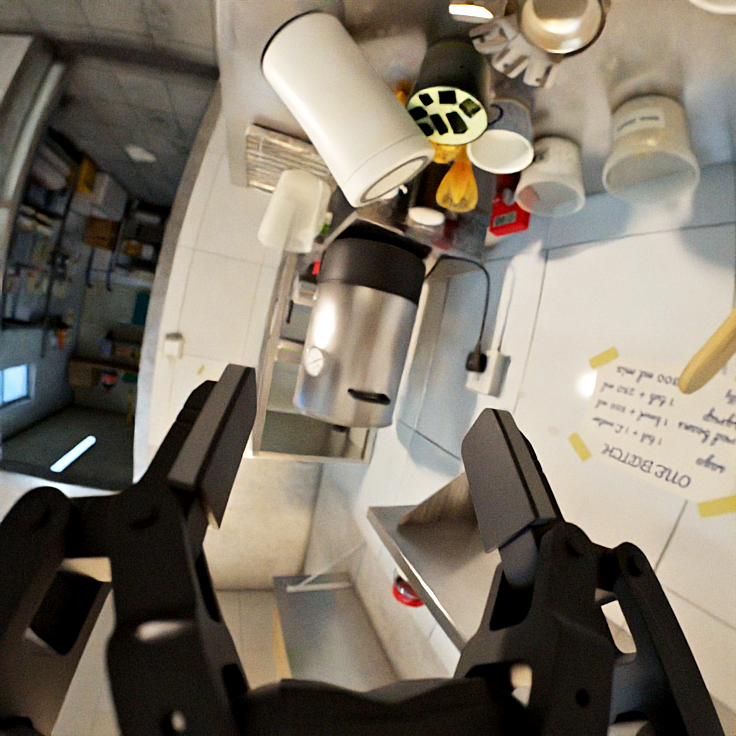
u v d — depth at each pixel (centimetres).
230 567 141.6
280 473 143.8
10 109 65.2
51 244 209.5
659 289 30.3
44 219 153.2
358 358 56.9
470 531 47.1
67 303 263.9
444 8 18.1
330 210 74.7
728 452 20.9
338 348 57.1
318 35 19.2
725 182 21.4
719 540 19.6
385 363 58.9
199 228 110.9
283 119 39.8
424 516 47.6
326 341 58.0
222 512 6.2
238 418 6.8
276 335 82.2
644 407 30.8
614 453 33.5
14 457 171.3
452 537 44.5
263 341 124.8
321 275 62.0
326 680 58.6
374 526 46.8
